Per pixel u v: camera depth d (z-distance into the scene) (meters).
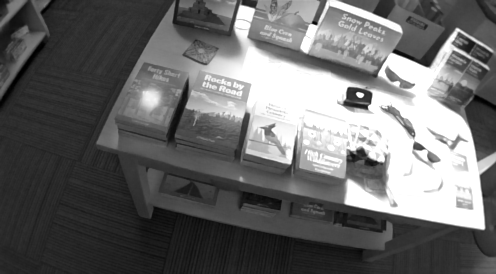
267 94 1.005
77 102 1.734
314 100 1.034
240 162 0.857
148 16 2.207
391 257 1.662
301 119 0.962
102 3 2.201
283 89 1.029
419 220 0.911
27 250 1.259
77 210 1.438
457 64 1.058
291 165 0.897
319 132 0.899
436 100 1.191
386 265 1.631
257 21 1.057
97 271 1.317
